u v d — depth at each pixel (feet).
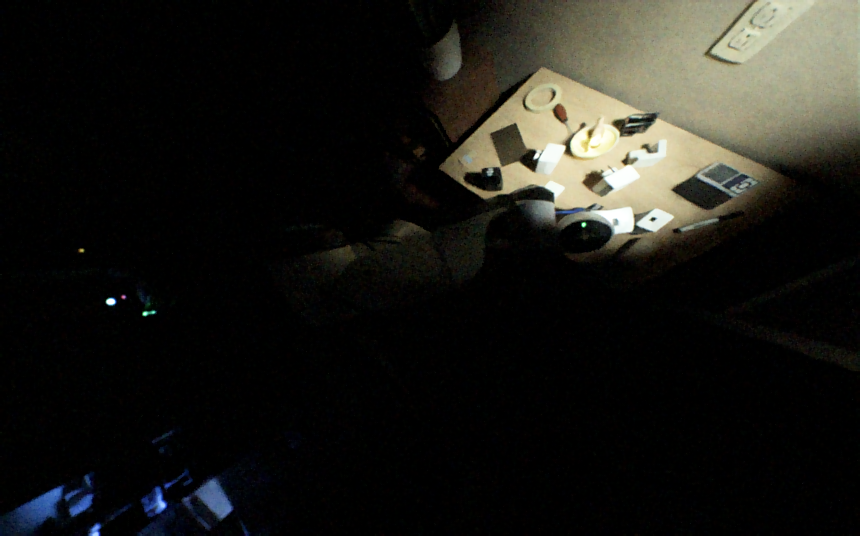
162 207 8.046
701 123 1.729
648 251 1.831
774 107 1.374
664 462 4.024
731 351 2.297
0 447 4.219
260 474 9.212
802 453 3.056
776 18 1.073
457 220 0.935
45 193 6.073
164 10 4.480
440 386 5.778
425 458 6.075
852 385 1.264
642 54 1.583
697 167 1.791
